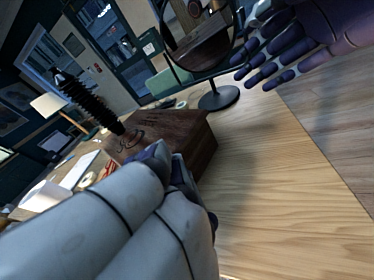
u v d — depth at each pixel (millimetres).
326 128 911
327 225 143
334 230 139
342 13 99
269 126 270
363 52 1231
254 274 143
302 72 147
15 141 3157
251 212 183
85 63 2876
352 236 131
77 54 2755
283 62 157
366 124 816
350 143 786
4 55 3070
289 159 208
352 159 731
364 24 91
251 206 188
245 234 170
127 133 328
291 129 242
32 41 2846
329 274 122
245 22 163
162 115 302
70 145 4113
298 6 117
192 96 564
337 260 126
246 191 205
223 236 179
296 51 143
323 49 127
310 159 195
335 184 163
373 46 1225
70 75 255
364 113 864
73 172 573
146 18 2128
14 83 3351
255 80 176
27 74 3396
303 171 188
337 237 135
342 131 851
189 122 226
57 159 3566
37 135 3515
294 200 171
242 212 188
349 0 92
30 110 3501
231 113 358
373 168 668
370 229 129
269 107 307
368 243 124
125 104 3546
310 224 150
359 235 130
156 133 254
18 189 2836
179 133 216
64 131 4064
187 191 54
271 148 235
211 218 109
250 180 214
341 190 157
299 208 163
